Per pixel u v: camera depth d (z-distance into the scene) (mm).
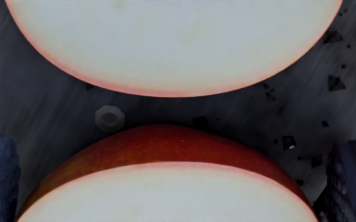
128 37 194
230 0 188
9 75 243
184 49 192
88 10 195
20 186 253
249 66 189
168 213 206
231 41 189
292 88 237
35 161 251
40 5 198
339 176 215
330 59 234
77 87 242
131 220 206
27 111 246
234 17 189
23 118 247
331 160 223
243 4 188
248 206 206
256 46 188
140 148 205
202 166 200
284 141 241
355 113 238
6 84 244
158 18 192
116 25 194
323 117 239
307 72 236
